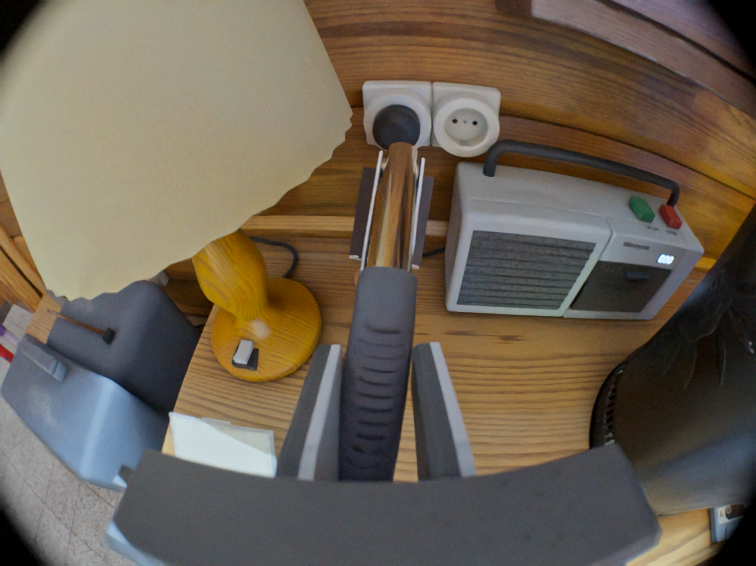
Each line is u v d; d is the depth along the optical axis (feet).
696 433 0.349
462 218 0.831
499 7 0.576
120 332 1.144
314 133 0.434
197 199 0.335
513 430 0.872
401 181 0.515
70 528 2.005
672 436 0.424
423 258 1.348
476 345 1.077
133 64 0.209
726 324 0.325
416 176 0.568
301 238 1.472
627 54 0.591
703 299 0.437
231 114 0.317
